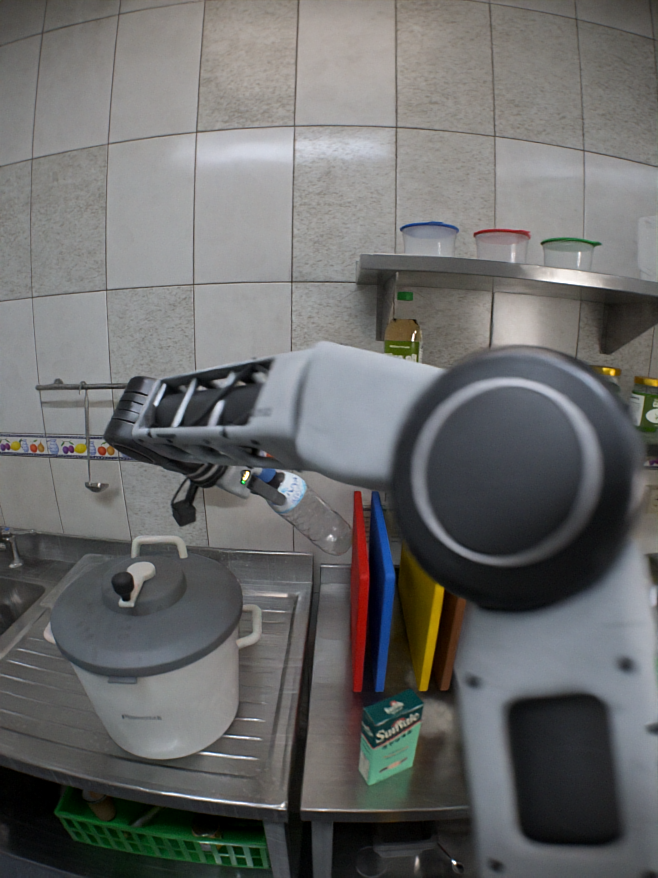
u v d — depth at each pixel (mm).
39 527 1232
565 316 1029
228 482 481
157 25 844
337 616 1062
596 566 125
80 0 812
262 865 871
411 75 881
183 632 586
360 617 734
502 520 145
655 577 1068
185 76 887
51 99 894
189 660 562
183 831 946
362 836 980
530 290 900
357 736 700
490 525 147
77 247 1008
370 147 936
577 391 140
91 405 1122
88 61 867
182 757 637
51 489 1194
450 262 717
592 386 137
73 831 868
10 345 1079
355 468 209
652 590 983
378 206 976
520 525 141
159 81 890
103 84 888
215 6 831
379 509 977
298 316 1051
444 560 158
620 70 839
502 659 142
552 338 1045
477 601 149
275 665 891
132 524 1213
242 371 304
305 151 943
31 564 1186
